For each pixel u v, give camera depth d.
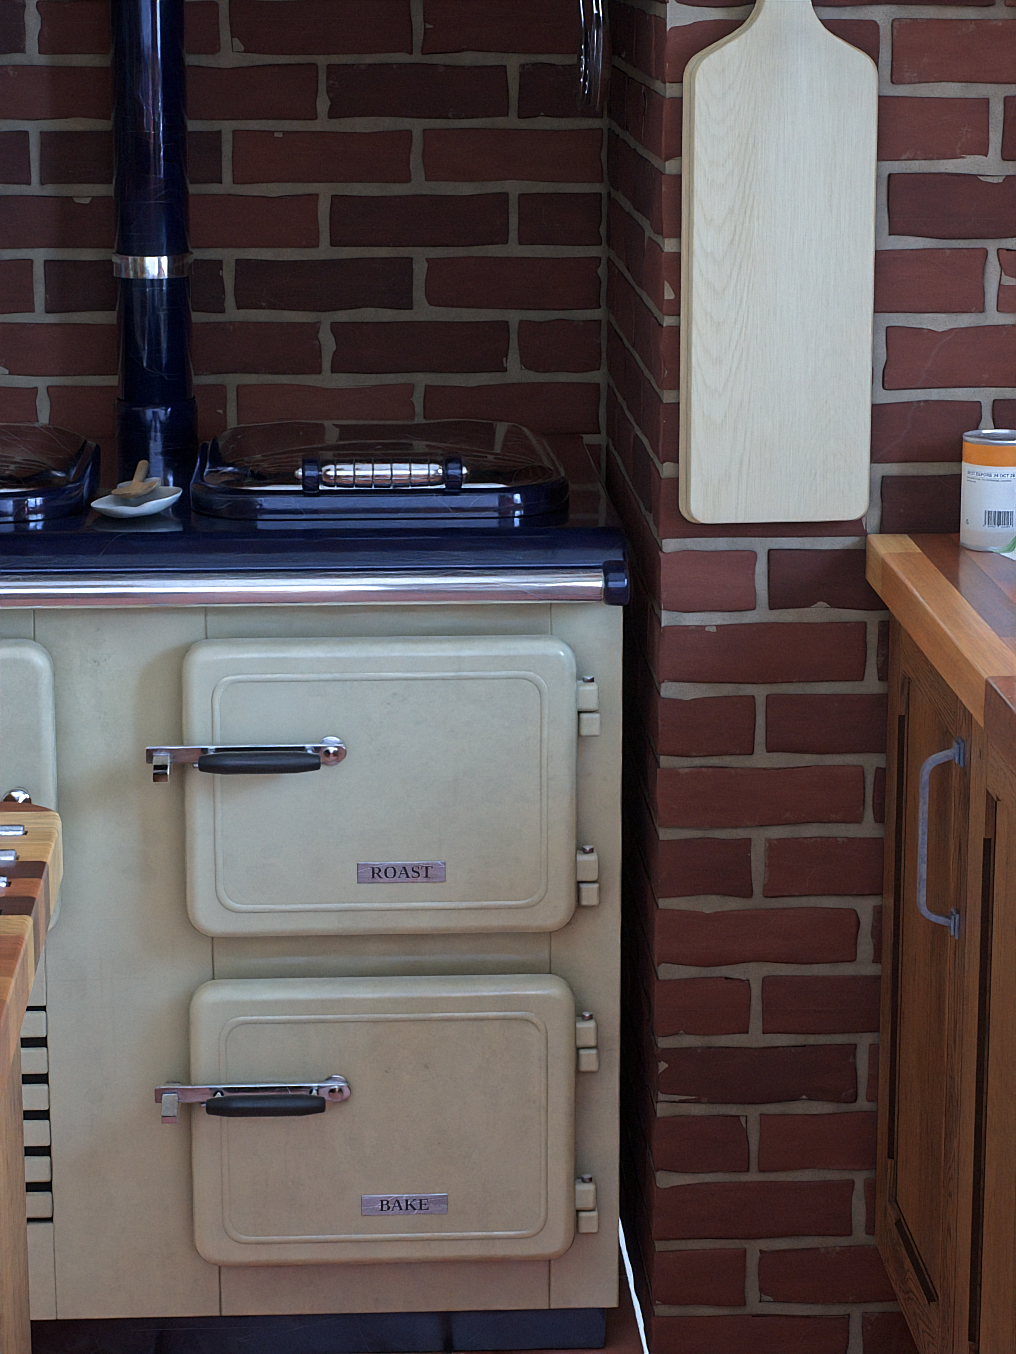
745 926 3.539
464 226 4.050
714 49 3.294
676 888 3.527
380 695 3.454
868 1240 3.627
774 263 3.337
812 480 3.389
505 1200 3.582
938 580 3.216
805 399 3.370
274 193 4.034
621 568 3.368
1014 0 3.341
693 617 3.467
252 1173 3.561
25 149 4.005
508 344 4.085
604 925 3.582
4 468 3.555
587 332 4.088
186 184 3.930
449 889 3.504
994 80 3.358
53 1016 3.573
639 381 3.648
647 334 3.558
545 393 4.099
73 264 4.037
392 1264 3.654
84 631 3.483
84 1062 3.586
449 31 4.001
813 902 3.541
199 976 3.571
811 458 3.384
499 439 3.725
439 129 4.024
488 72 4.013
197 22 3.982
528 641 3.460
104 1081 3.591
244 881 3.490
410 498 3.531
